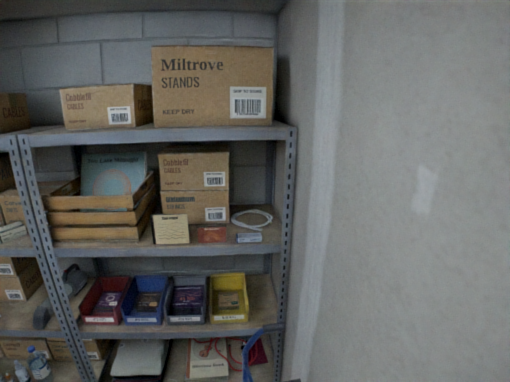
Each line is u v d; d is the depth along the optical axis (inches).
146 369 52.08
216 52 35.96
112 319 46.41
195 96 37.32
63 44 45.23
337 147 25.07
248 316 51.48
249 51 36.57
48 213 39.03
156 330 46.92
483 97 9.70
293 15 37.64
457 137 11.22
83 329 45.46
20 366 48.14
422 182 13.77
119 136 35.61
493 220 9.51
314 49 29.75
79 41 45.42
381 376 17.19
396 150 16.02
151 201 52.22
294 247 42.08
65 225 44.18
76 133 34.71
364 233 20.35
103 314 49.36
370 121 18.93
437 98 12.28
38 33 43.81
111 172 49.64
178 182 46.65
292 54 39.43
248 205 58.55
